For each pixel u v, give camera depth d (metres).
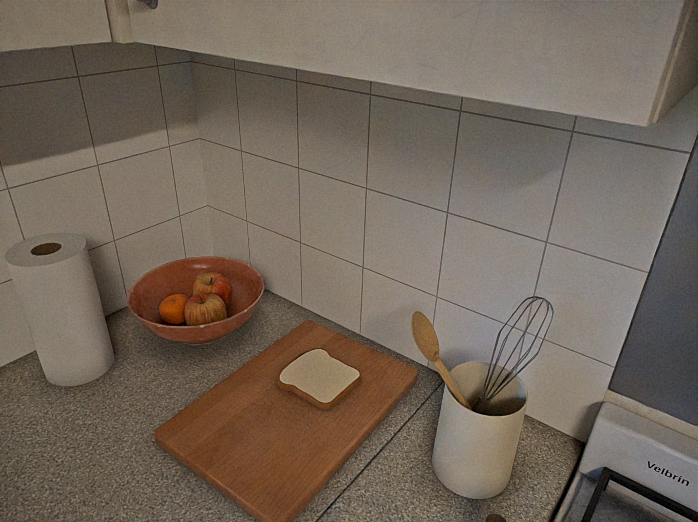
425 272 0.857
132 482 0.716
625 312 0.680
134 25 0.554
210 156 1.088
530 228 0.716
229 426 0.778
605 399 0.754
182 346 0.971
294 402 0.824
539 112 0.650
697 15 0.307
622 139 0.605
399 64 0.382
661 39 0.281
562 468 0.753
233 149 1.034
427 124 0.751
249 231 1.104
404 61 0.379
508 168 0.702
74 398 0.850
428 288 0.866
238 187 1.070
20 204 0.850
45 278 0.773
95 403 0.842
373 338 0.995
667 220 0.615
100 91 0.894
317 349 0.918
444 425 0.690
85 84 0.871
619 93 0.303
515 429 0.656
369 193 0.865
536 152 0.671
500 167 0.708
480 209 0.751
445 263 0.825
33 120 0.825
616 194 0.631
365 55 0.397
